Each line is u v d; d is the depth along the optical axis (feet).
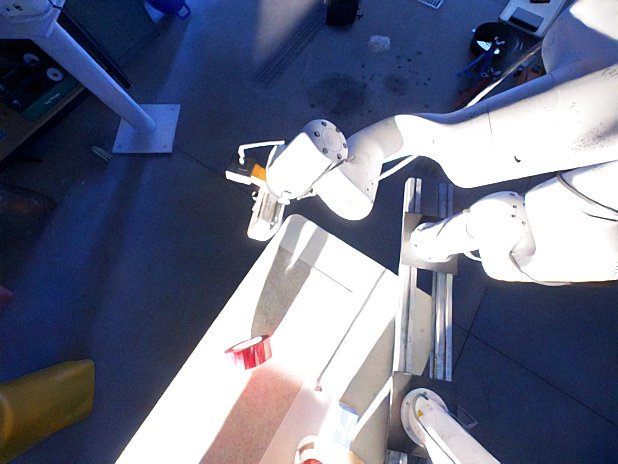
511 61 6.358
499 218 1.328
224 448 1.921
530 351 4.310
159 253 4.783
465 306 4.528
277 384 2.055
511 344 4.341
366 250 4.831
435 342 2.081
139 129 5.343
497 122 0.617
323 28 6.668
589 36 0.542
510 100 0.609
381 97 5.974
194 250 4.806
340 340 2.162
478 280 4.672
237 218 5.012
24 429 3.051
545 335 4.390
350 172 0.964
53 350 4.259
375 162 1.063
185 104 5.866
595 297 4.594
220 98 5.928
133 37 6.028
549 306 4.539
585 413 4.037
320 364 2.104
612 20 0.509
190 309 4.478
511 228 1.285
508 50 6.373
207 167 5.359
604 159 0.557
